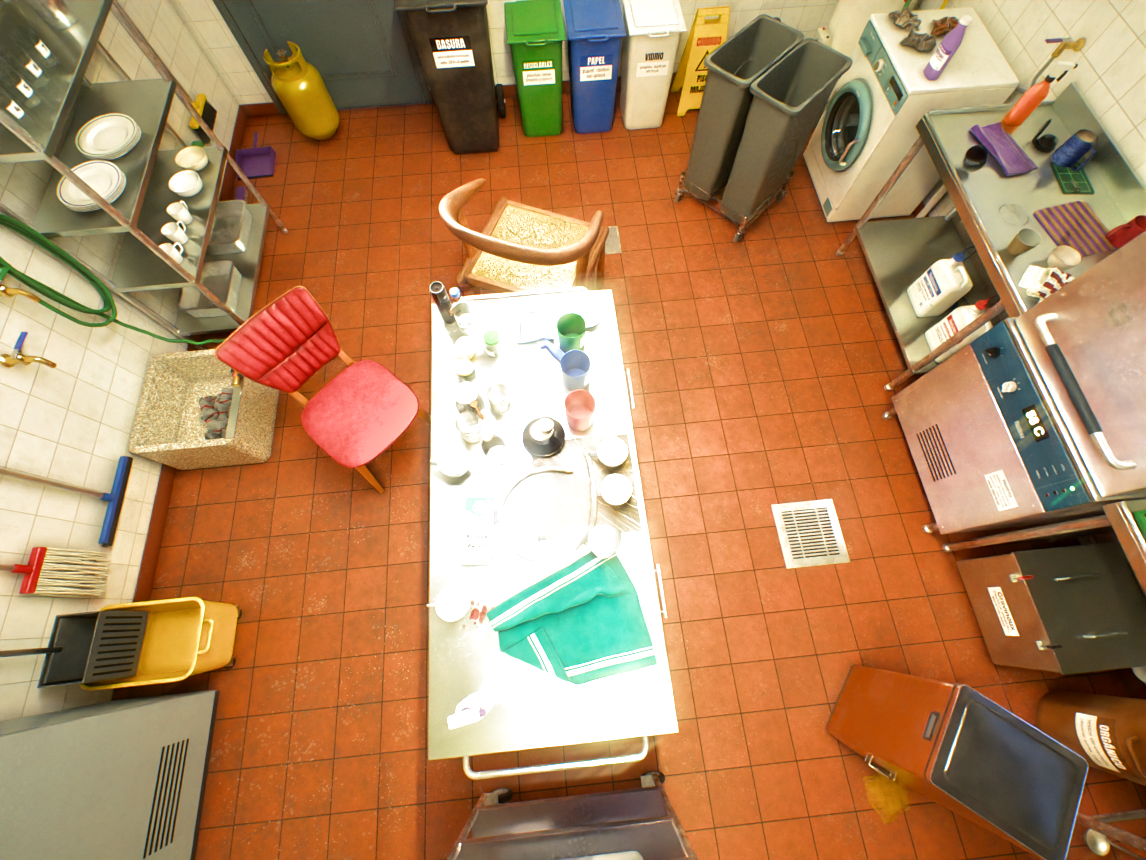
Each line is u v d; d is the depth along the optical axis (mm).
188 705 1941
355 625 2277
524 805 1766
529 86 3059
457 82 2866
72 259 2010
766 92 2455
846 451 2564
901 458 2548
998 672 2186
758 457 2556
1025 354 1769
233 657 2202
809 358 2763
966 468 2068
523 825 1754
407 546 2405
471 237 1938
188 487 2522
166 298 2605
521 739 1333
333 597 2323
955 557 2366
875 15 2517
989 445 1946
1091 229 1966
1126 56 1945
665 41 2885
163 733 1815
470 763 2078
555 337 1786
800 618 2273
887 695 1865
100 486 2137
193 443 2288
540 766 1364
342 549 2403
